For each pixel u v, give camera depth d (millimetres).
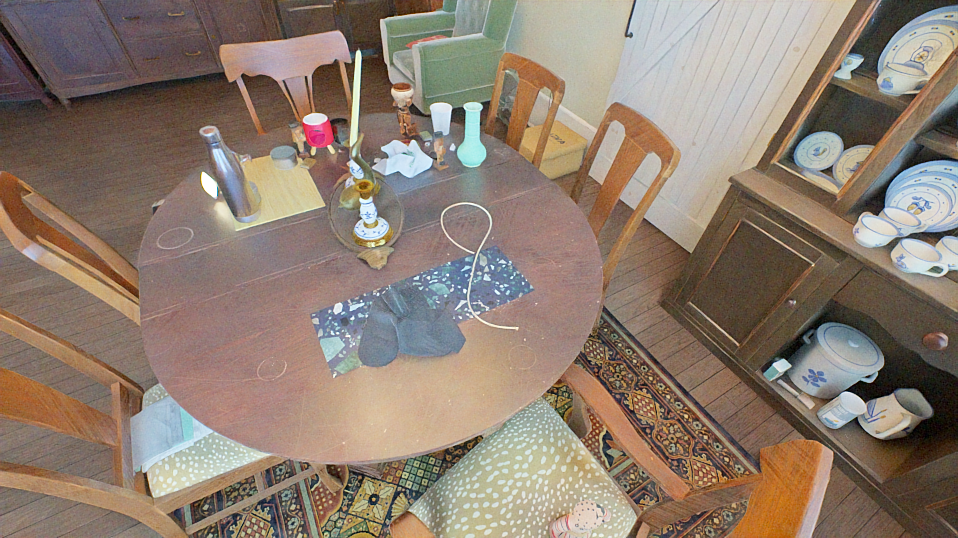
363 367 964
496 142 1707
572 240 1303
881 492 1483
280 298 1096
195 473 1051
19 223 952
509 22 2983
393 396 917
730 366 1868
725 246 1692
